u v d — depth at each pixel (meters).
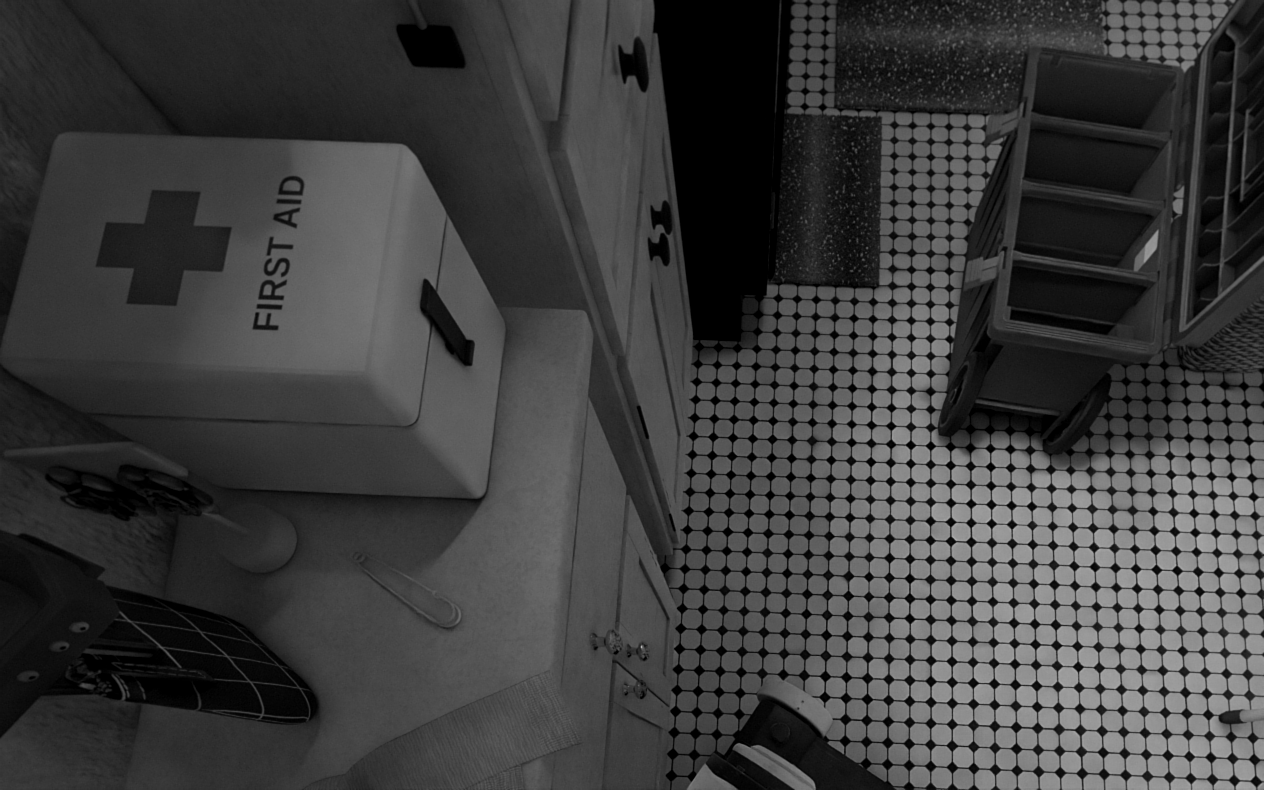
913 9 1.103
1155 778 0.903
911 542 0.961
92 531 0.272
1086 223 0.809
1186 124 0.775
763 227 0.801
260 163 0.229
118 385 0.224
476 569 0.304
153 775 0.289
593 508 0.390
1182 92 0.793
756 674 0.929
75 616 0.164
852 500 0.972
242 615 0.301
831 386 1.003
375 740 0.292
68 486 0.227
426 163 0.311
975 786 0.902
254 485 0.303
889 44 1.092
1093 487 0.974
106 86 0.269
